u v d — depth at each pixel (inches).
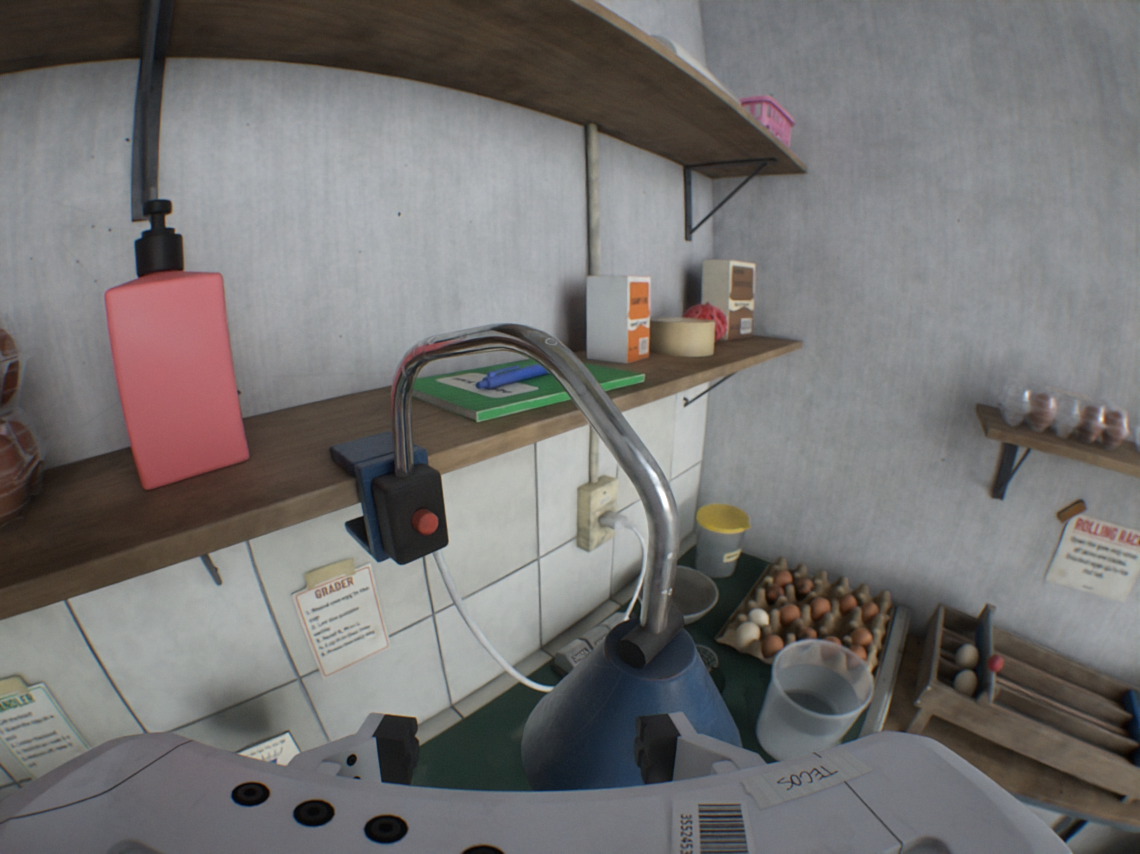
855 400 31.12
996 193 19.23
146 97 7.70
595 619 33.55
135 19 6.75
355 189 16.02
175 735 2.96
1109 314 14.92
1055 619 19.73
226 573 15.09
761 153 25.89
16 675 8.57
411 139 17.02
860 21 21.30
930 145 21.62
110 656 11.64
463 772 20.74
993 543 23.97
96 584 5.94
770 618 29.34
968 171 20.23
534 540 27.64
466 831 2.51
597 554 32.96
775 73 27.87
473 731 23.55
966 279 22.70
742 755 3.67
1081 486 18.18
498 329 6.60
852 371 30.83
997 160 18.35
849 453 32.28
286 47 11.37
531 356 6.33
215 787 2.43
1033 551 21.40
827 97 25.78
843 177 27.23
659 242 31.08
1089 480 17.65
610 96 18.86
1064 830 14.22
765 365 36.22
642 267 30.17
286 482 9.57
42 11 4.26
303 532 17.27
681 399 37.14
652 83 17.00
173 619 13.58
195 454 9.62
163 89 9.80
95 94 8.16
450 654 24.56
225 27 9.02
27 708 8.66
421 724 24.02
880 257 27.06
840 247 29.11
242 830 2.06
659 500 5.76
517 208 21.83
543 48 14.05
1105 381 15.98
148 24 6.02
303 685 18.19
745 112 19.90
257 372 15.08
